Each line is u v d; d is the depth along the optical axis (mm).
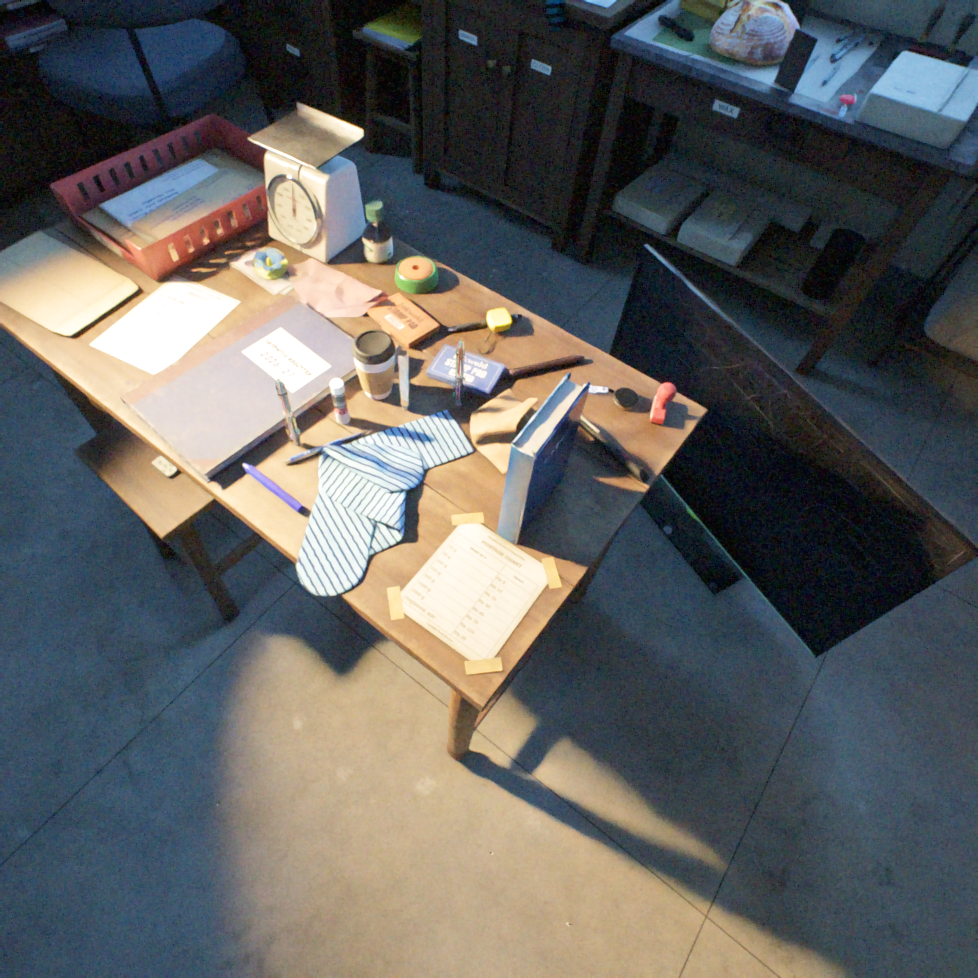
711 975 1246
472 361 1056
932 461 1995
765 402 1391
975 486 1949
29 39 2210
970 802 1449
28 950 1215
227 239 1210
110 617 1576
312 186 1099
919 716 1549
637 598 1682
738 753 1478
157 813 1346
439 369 1042
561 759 1450
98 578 1631
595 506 930
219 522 1740
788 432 1367
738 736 1499
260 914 1259
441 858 1329
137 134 2768
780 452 1409
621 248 2510
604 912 1292
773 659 1609
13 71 2213
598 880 1322
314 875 1300
